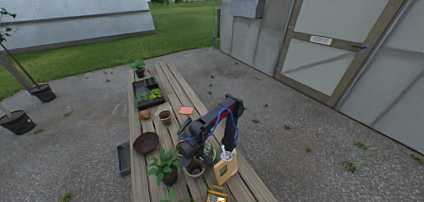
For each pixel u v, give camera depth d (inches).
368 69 70.41
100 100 112.96
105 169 65.85
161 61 175.97
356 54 73.01
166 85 66.84
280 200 52.25
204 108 51.56
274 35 112.53
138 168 34.53
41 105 111.97
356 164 61.20
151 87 64.77
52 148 77.35
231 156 29.47
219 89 116.12
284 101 98.77
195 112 50.05
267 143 72.20
